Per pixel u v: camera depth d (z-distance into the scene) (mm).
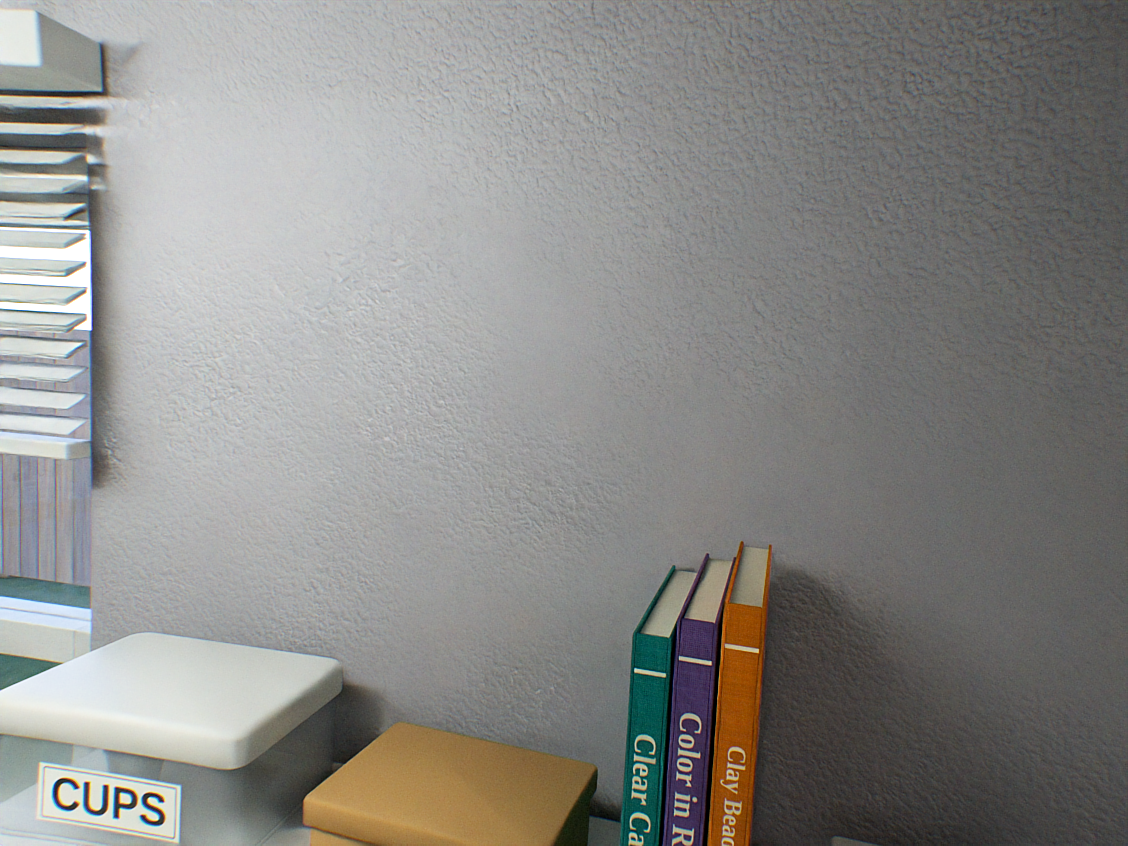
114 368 727
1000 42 519
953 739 562
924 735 567
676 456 597
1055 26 510
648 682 435
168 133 690
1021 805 555
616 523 614
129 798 549
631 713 440
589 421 613
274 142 664
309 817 525
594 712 632
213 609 721
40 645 845
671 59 573
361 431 666
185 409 710
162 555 730
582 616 628
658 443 600
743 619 418
